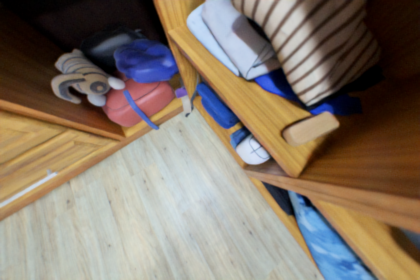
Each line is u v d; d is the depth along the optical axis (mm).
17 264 497
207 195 580
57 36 514
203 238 522
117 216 553
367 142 156
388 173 104
